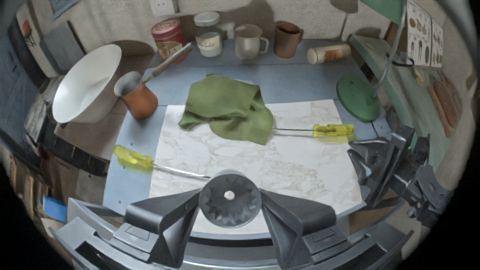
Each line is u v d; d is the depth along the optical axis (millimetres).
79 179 649
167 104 365
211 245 370
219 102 341
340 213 166
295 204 61
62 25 389
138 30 526
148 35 548
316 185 218
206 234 169
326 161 248
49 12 323
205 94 351
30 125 232
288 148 279
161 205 55
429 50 326
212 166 261
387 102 1026
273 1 466
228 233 170
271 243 384
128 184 219
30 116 267
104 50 475
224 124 306
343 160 242
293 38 410
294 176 238
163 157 269
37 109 314
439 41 296
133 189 213
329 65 448
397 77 331
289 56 461
